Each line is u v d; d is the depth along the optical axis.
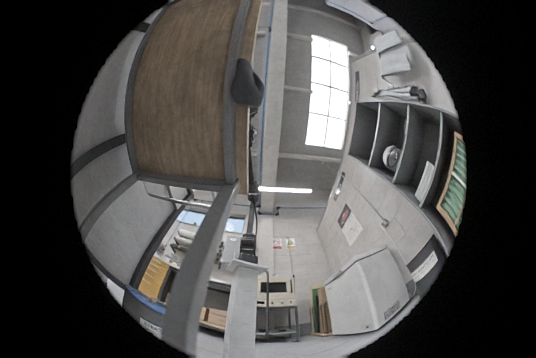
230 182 0.351
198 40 0.186
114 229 0.201
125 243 0.251
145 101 0.258
